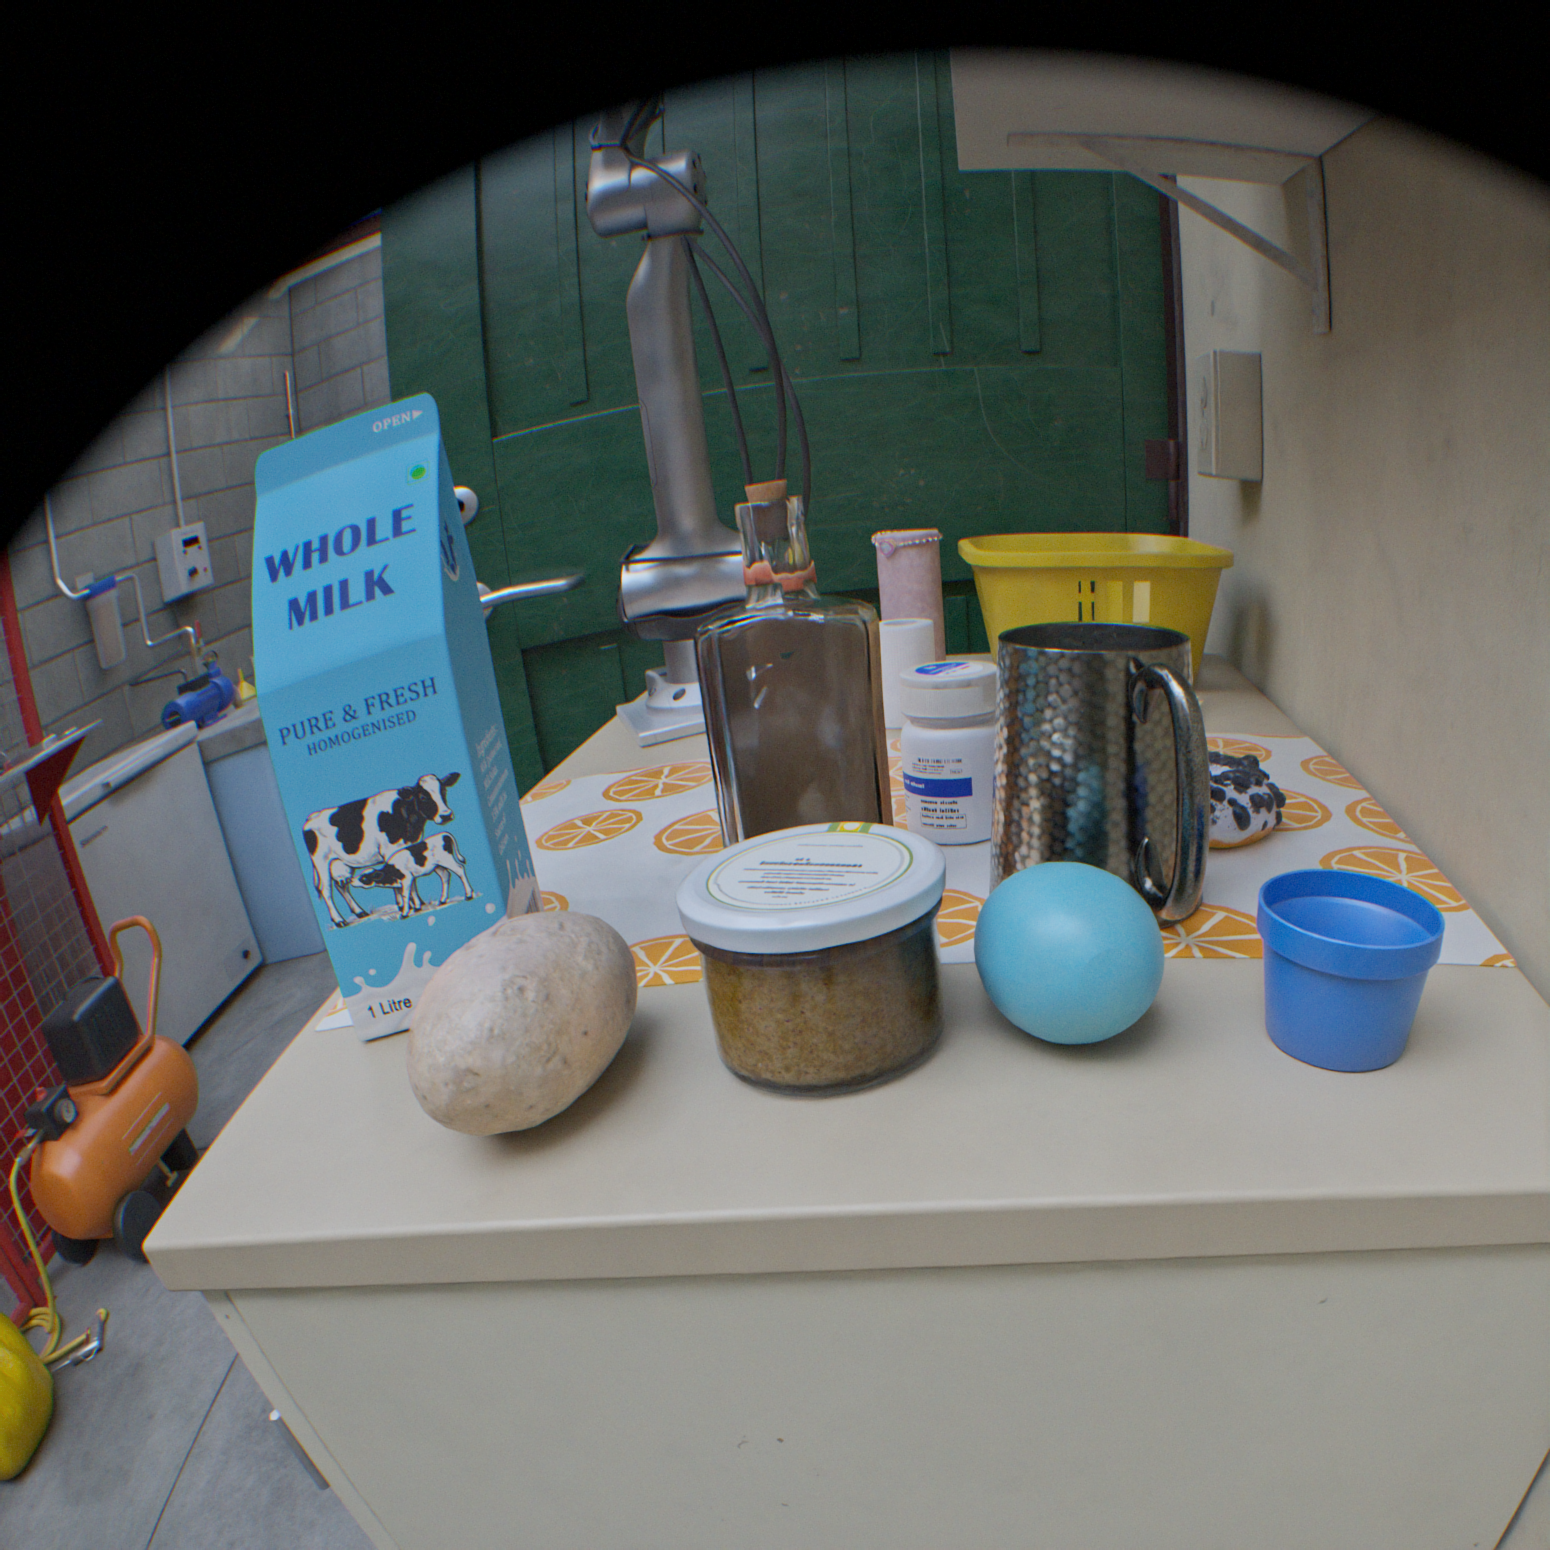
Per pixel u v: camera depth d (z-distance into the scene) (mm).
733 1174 316
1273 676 738
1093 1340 345
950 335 811
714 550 659
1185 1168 309
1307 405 526
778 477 551
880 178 660
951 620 1044
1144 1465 390
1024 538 780
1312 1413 372
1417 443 392
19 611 1641
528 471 816
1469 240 262
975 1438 378
